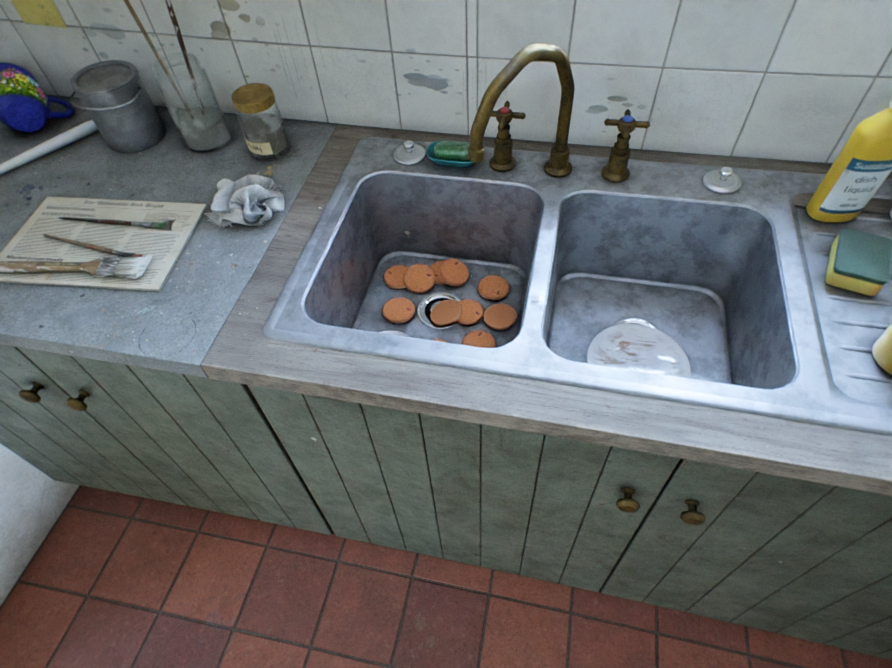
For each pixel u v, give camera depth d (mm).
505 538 1193
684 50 914
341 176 1049
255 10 1012
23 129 1138
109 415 1117
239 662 1386
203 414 1019
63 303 889
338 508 1273
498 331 1059
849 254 839
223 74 1127
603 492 922
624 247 1067
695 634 1378
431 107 1083
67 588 1510
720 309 1067
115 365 936
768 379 837
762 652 1352
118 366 937
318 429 970
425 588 1464
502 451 886
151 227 975
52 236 967
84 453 1338
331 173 1061
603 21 905
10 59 1213
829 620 1145
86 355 857
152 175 1077
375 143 1109
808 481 762
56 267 914
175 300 883
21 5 1108
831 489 768
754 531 912
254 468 1184
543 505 1016
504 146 1006
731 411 726
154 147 1132
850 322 804
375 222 1121
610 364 997
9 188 1069
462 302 1093
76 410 1041
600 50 939
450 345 806
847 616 1107
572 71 975
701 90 956
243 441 1080
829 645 1263
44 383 1057
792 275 856
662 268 1085
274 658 1387
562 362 780
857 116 940
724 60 913
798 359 767
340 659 1379
